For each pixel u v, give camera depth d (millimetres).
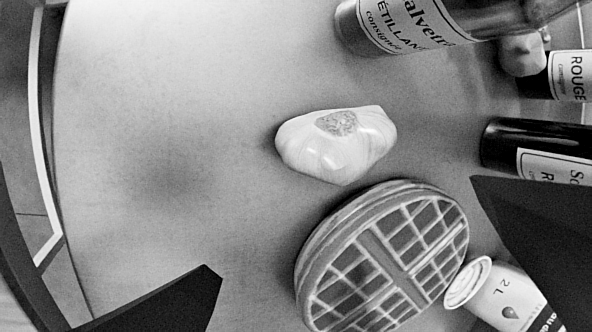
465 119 243
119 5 126
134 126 146
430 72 215
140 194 154
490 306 289
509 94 270
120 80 137
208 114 160
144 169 153
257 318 205
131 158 148
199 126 160
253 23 157
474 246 305
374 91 197
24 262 147
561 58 207
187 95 153
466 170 259
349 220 180
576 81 196
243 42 158
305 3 165
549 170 187
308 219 200
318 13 170
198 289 79
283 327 218
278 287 205
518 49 204
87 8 119
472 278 311
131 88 140
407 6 111
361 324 200
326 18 172
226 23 151
